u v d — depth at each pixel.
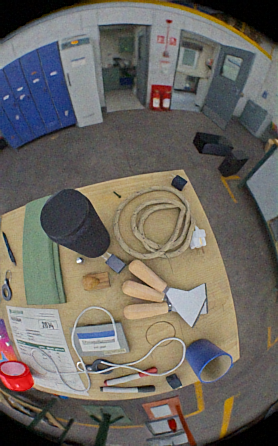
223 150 1.615
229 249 1.221
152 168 1.570
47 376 0.166
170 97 2.005
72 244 0.173
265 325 0.860
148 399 0.611
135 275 0.278
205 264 0.303
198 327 0.246
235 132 2.201
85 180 1.494
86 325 0.247
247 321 0.921
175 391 0.650
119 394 0.166
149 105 2.245
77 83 1.166
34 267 0.268
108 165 1.581
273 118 1.563
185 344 0.231
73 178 1.509
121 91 2.942
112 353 0.210
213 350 0.167
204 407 0.445
